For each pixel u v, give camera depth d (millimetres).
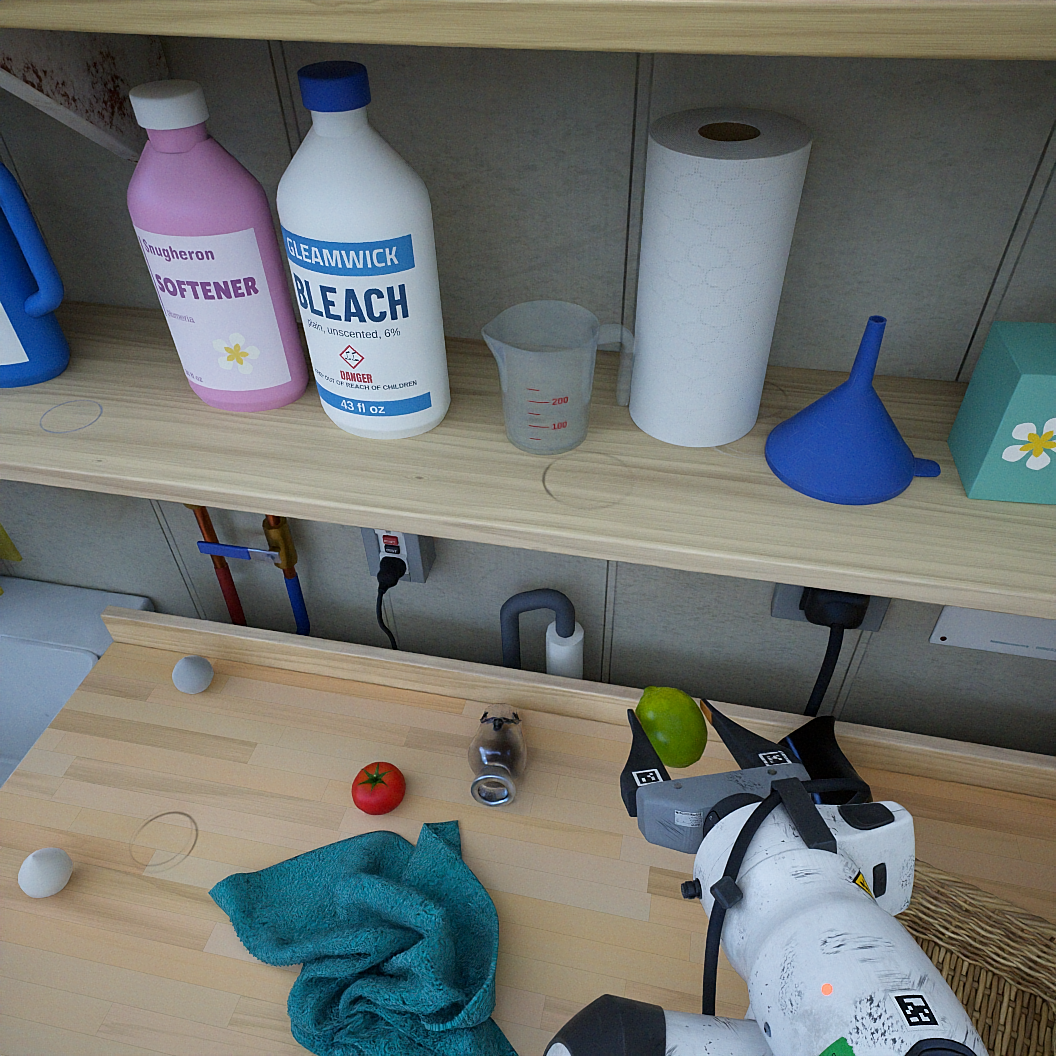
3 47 567
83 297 916
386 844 898
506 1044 767
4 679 1261
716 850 484
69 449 718
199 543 1058
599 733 1013
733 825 488
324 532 1086
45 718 1308
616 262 760
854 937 393
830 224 700
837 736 950
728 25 390
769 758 601
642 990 802
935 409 734
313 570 1142
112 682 1087
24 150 814
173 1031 787
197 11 436
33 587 1273
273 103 732
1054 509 634
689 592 1018
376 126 725
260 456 705
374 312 634
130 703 1062
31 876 843
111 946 844
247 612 1238
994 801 939
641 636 1089
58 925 861
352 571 1126
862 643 1013
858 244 705
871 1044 350
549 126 695
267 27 434
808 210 696
